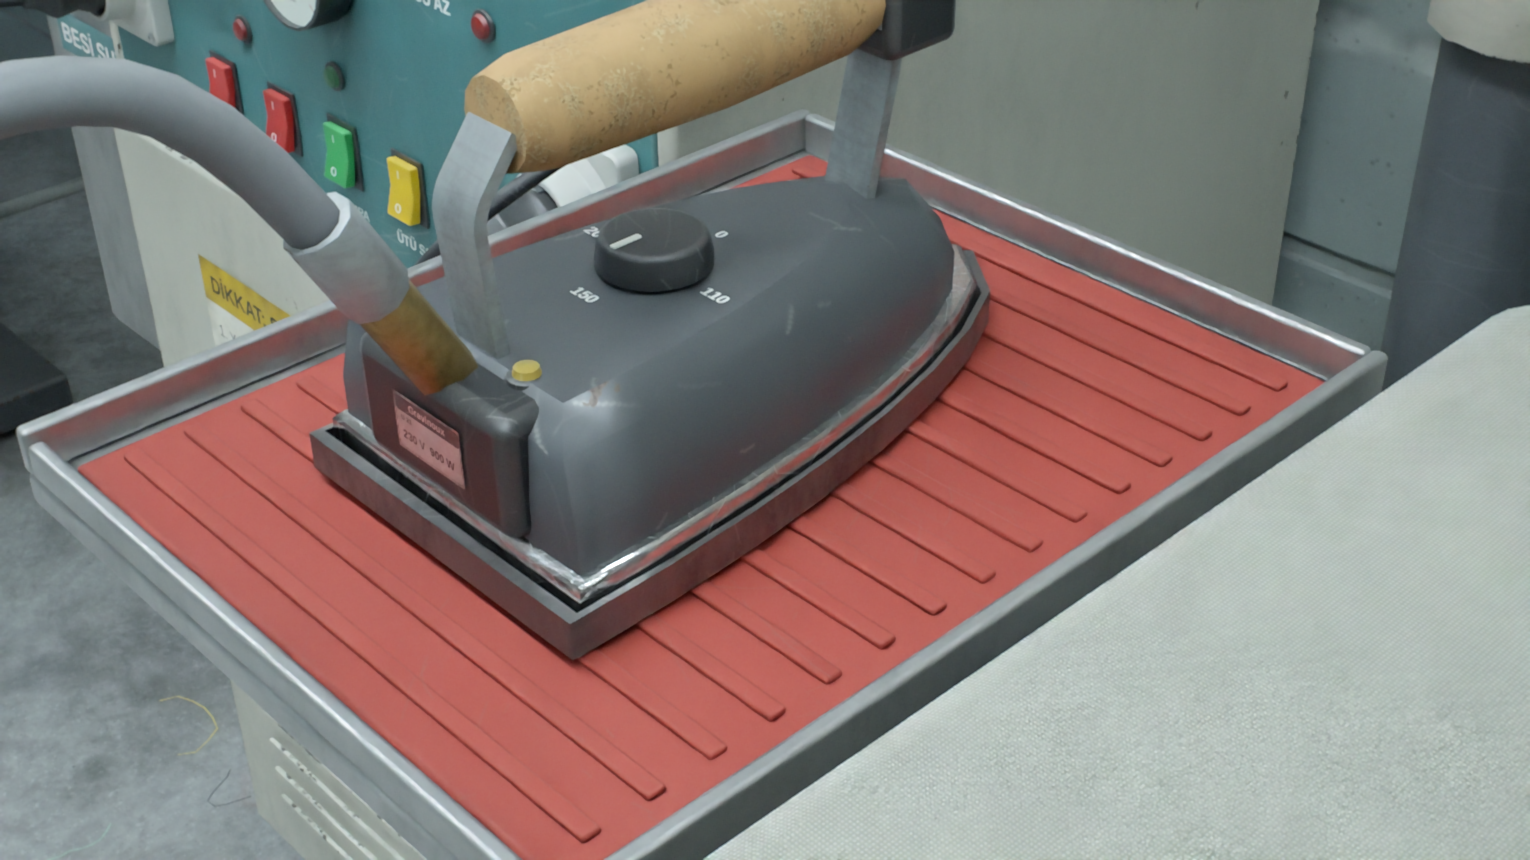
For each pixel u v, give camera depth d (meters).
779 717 0.483
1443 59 0.677
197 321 1.201
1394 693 0.452
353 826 1.349
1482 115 0.665
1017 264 0.674
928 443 0.584
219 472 0.576
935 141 0.907
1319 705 0.449
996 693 0.454
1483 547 0.499
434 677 0.497
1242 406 0.596
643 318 0.524
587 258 0.553
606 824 0.453
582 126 0.485
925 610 0.517
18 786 1.682
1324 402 0.583
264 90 1.024
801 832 0.417
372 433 0.541
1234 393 0.607
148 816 1.650
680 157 0.792
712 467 0.519
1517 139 0.663
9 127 0.393
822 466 0.548
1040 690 0.455
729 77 0.514
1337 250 1.200
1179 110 1.045
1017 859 0.410
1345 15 1.132
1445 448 0.537
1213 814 0.420
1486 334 0.592
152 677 1.801
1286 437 0.574
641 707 0.485
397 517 0.541
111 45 1.238
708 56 0.507
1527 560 0.494
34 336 2.326
